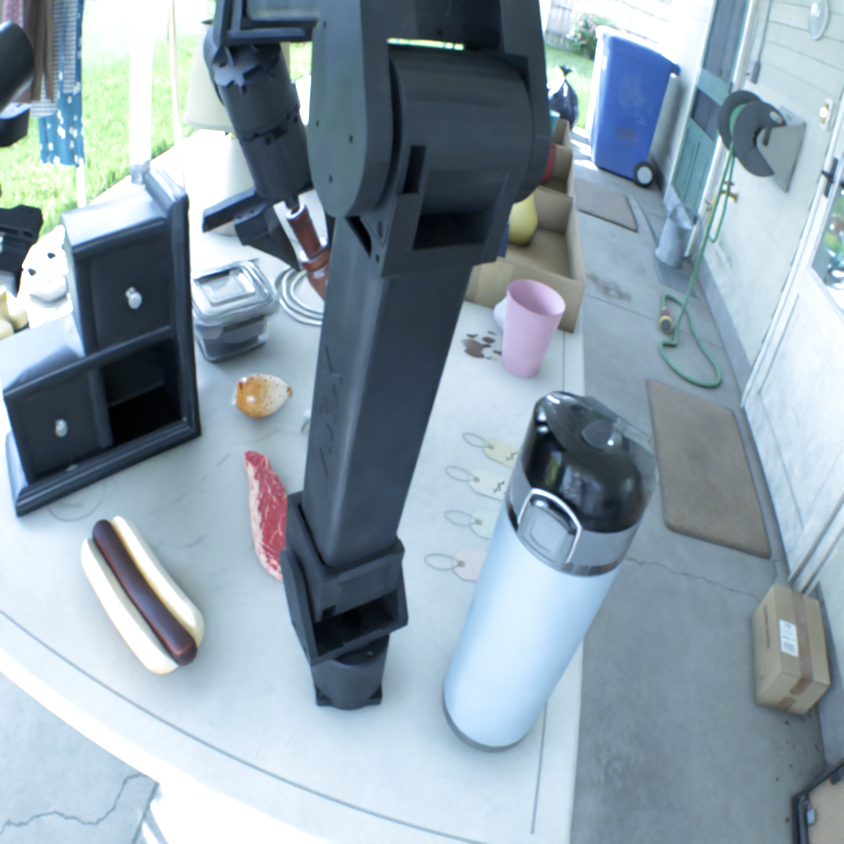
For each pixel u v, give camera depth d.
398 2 0.174
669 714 1.280
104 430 0.531
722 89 3.019
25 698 0.984
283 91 0.403
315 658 0.382
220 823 0.949
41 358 0.466
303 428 0.628
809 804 1.029
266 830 0.365
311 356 0.741
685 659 1.403
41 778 0.876
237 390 0.621
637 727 1.249
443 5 0.209
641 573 1.599
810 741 1.224
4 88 0.315
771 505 1.915
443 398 0.728
